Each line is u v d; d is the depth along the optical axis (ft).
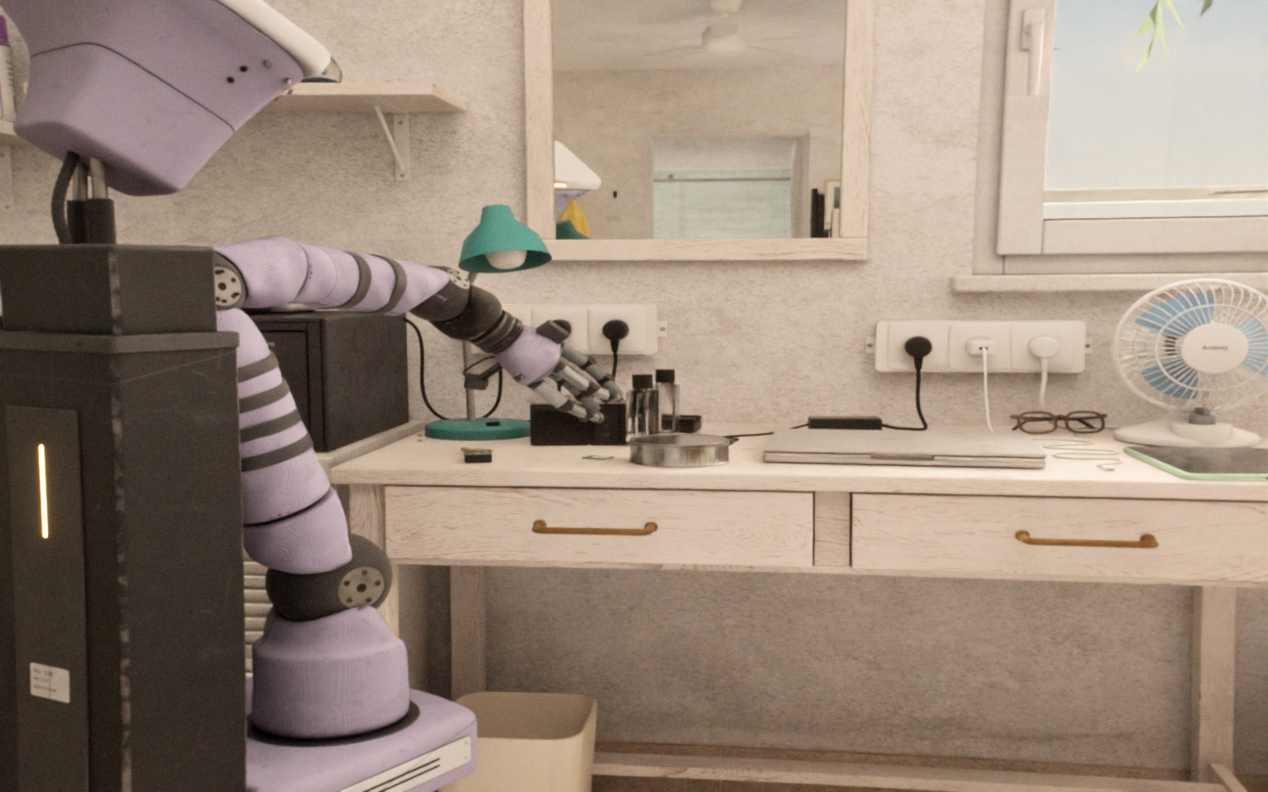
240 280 4.038
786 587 7.069
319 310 7.155
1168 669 6.912
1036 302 6.760
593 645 7.218
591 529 5.177
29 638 3.678
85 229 4.254
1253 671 6.870
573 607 7.205
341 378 5.948
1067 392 6.798
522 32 6.869
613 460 5.557
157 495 3.534
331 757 4.121
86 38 3.989
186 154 4.184
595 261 6.968
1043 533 5.119
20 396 3.609
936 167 6.733
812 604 7.065
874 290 6.836
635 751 7.222
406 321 6.848
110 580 3.494
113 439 3.435
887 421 6.909
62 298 3.558
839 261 6.837
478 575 7.010
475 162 6.973
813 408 6.940
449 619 7.286
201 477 3.641
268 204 7.115
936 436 5.836
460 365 7.111
